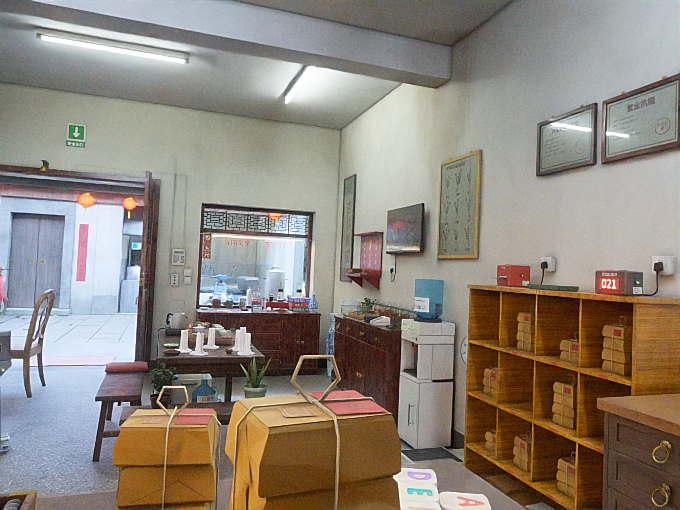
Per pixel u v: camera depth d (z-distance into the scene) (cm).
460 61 412.0
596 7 280.3
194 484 68.7
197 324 413.2
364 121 612.4
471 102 393.4
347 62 399.5
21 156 569.2
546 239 307.3
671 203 232.1
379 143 564.1
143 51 452.7
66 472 315.1
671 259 228.5
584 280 277.7
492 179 362.3
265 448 37.6
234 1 367.1
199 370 340.7
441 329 388.3
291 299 646.8
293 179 671.7
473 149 387.2
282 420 39.7
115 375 388.0
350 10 373.7
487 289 298.8
